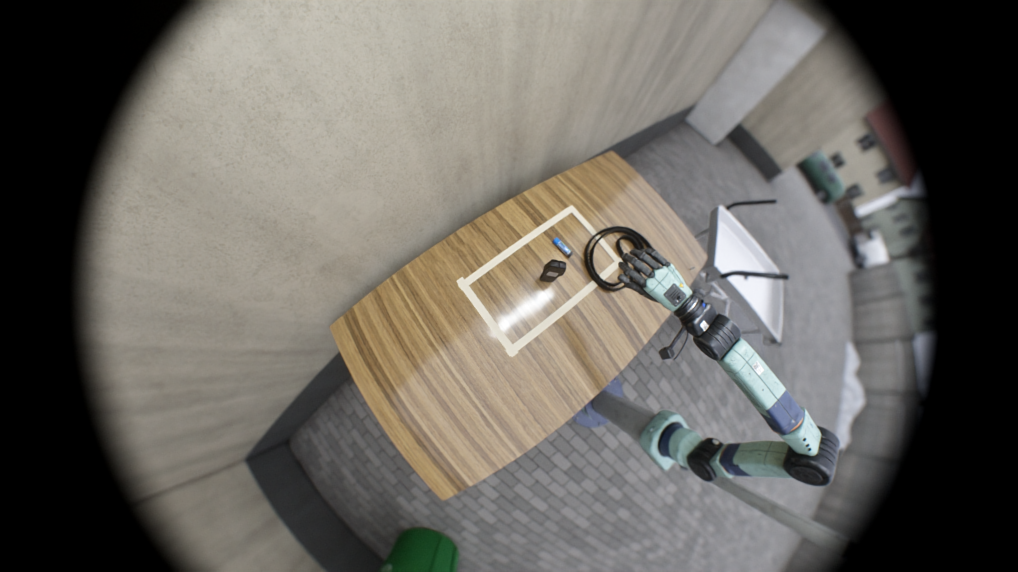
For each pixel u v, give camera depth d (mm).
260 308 374
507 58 347
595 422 1243
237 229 220
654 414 714
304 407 997
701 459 367
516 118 573
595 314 698
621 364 658
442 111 396
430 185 595
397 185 500
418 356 644
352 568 624
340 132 273
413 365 636
